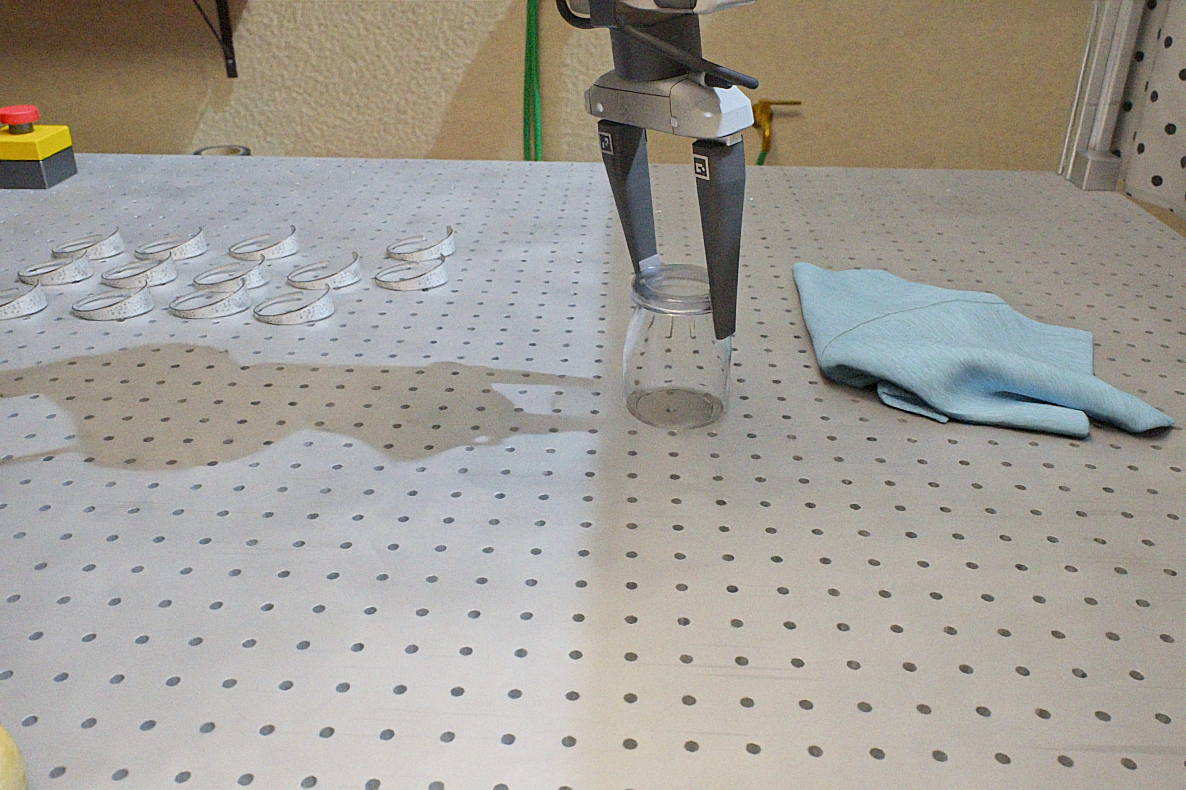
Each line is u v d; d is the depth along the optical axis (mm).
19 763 369
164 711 424
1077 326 788
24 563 513
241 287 795
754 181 1144
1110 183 1115
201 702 429
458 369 713
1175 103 1036
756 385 694
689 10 475
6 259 903
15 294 830
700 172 546
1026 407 638
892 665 452
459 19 2108
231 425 640
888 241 963
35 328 770
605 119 613
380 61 2148
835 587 500
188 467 595
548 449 617
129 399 670
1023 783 394
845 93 2169
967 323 703
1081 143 1136
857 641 465
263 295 832
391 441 623
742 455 611
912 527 546
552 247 941
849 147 2222
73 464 597
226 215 1020
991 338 701
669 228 993
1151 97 1062
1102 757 406
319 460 603
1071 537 539
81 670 445
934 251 939
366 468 595
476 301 824
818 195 1097
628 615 480
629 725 419
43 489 573
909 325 691
